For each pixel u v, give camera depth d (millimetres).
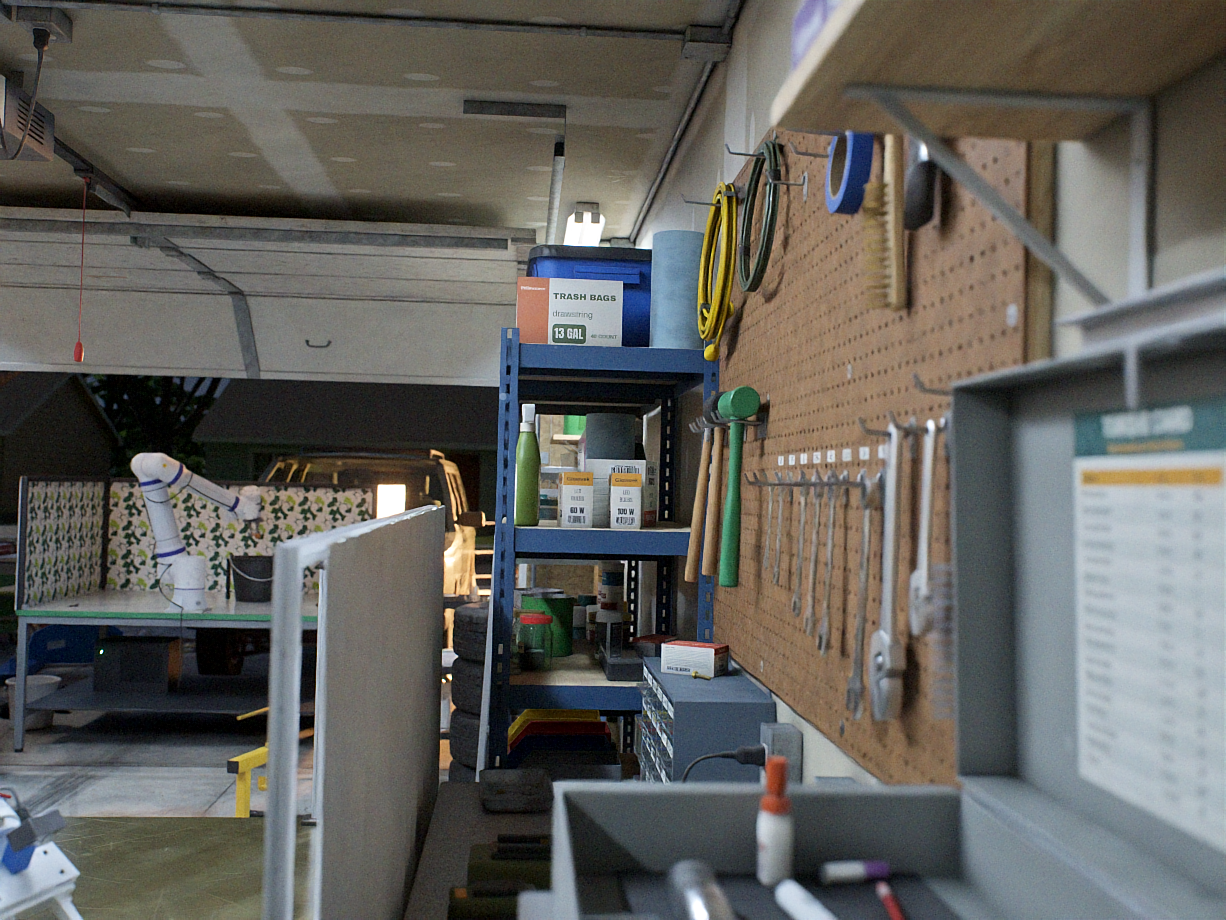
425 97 3151
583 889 867
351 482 11637
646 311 2802
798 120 896
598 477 2769
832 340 1580
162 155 3794
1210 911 647
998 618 953
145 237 4338
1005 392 958
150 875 2415
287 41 2774
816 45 779
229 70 2983
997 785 918
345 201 4354
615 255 2769
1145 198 823
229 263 5041
